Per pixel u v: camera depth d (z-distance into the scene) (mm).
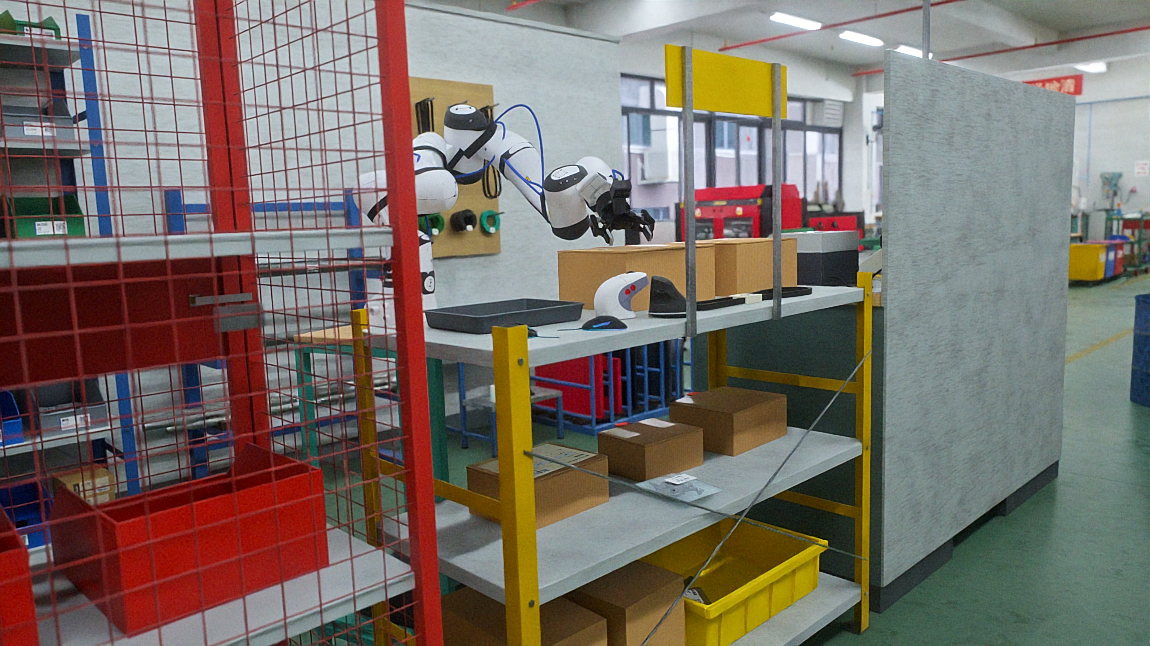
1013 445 2911
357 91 3872
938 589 2398
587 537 1551
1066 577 2444
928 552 2446
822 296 1918
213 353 1521
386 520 1679
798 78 13479
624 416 4606
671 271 1817
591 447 4010
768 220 9261
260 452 1337
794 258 2162
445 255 4240
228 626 1047
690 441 1935
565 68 4780
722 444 2045
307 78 3697
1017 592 2361
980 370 2640
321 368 3840
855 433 2255
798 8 10390
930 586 2418
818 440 2143
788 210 9431
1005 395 2819
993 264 2657
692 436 1938
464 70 4288
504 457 1297
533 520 1319
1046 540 2715
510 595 1328
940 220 2345
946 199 2365
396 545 1593
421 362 1150
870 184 15032
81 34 2685
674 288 1627
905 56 2124
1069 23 11867
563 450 1777
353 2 3828
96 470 2952
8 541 1047
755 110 1671
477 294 4445
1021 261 2840
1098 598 2308
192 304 1494
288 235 1024
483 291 4472
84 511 1094
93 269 1374
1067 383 5022
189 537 1070
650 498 1752
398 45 1091
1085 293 9768
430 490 1175
